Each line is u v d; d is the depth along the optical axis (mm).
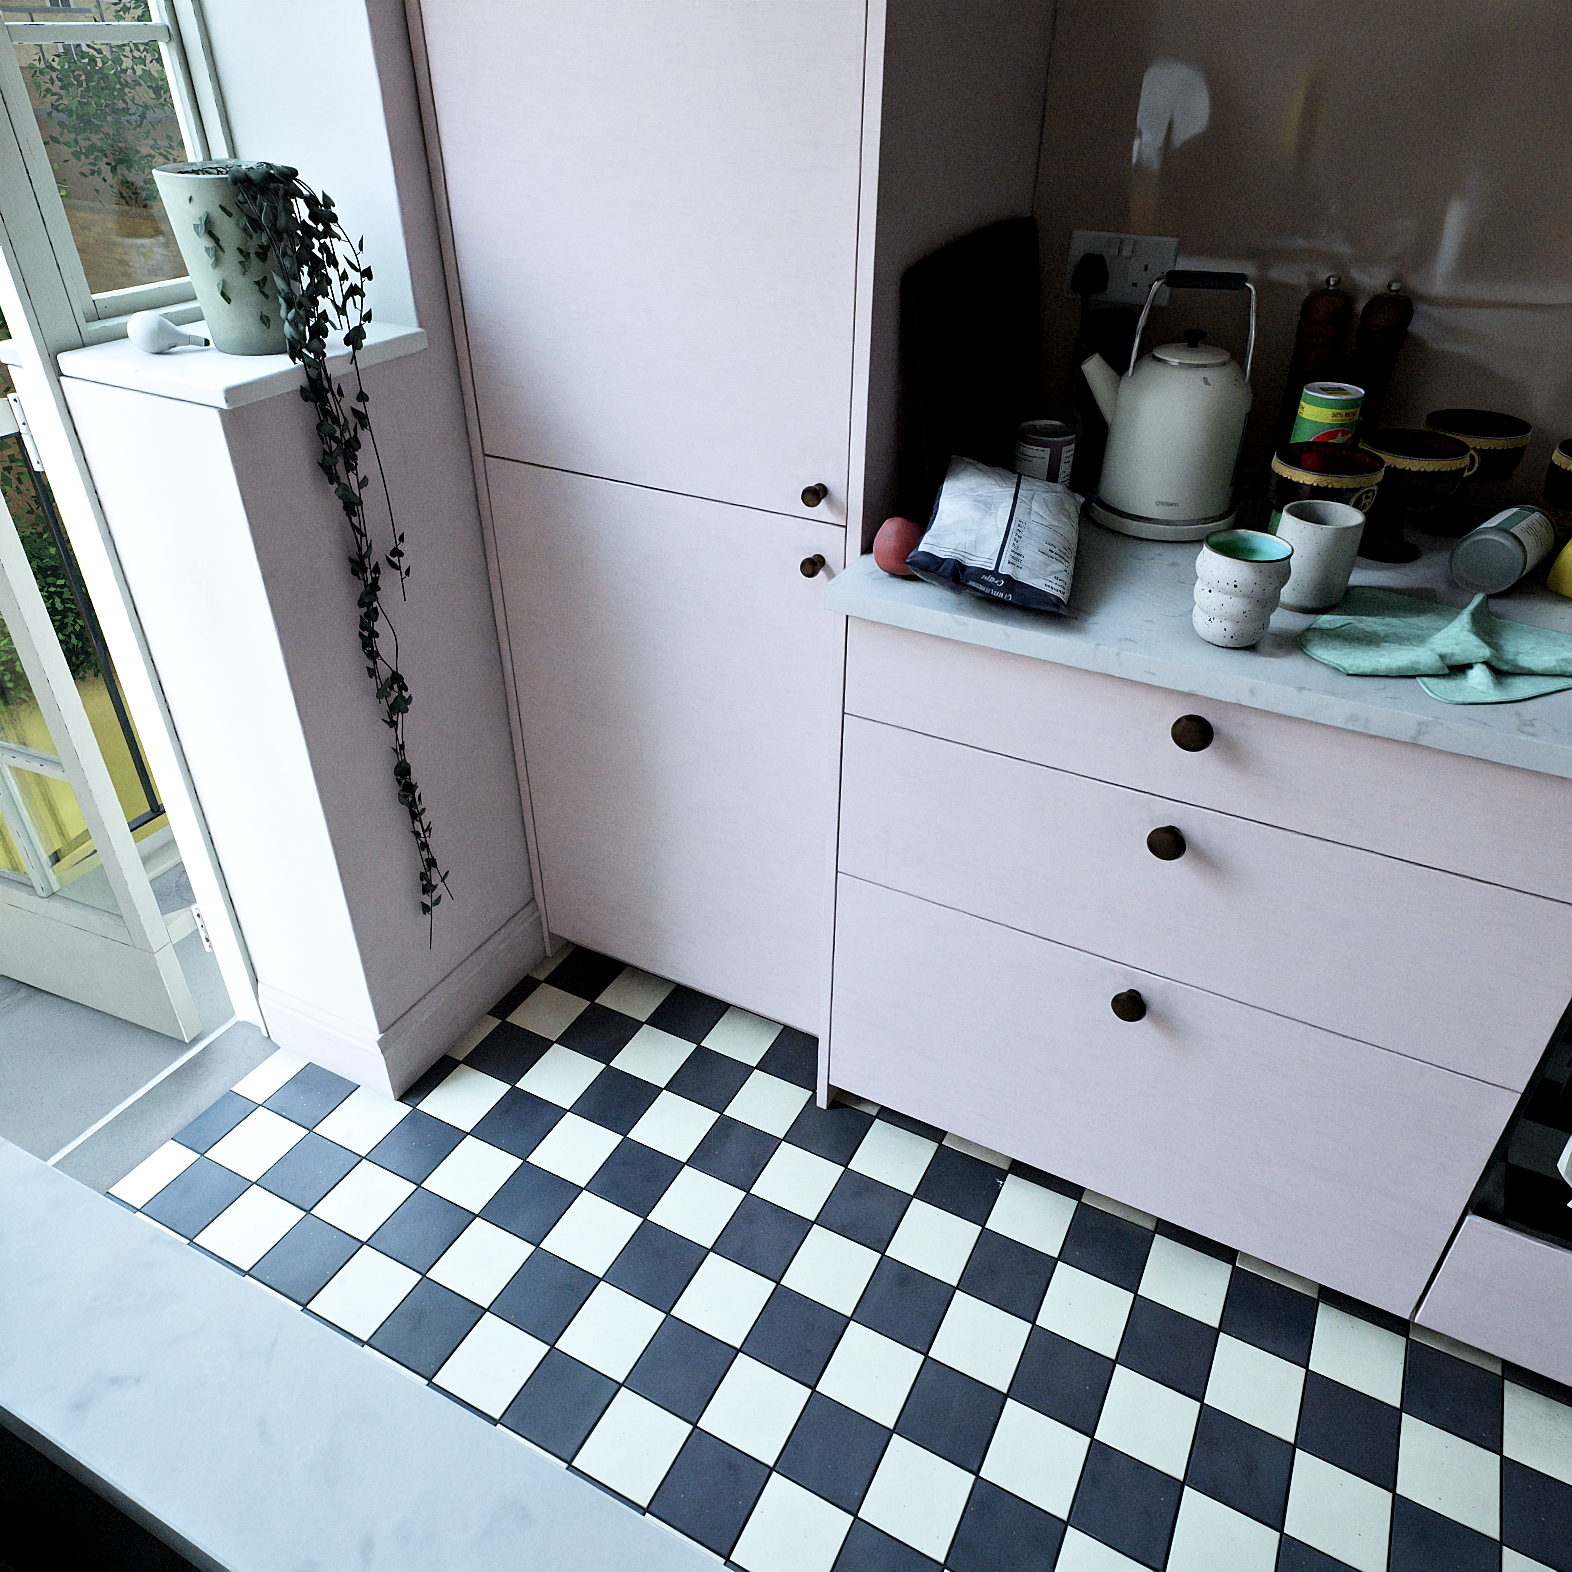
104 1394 575
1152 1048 1499
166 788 1757
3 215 1304
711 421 1448
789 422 1398
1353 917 1280
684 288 1378
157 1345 596
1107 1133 1609
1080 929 1460
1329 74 1434
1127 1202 1656
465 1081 1918
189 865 1842
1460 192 1431
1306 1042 1387
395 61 1383
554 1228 1691
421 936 1850
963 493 1376
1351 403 1377
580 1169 1775
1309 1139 1454
